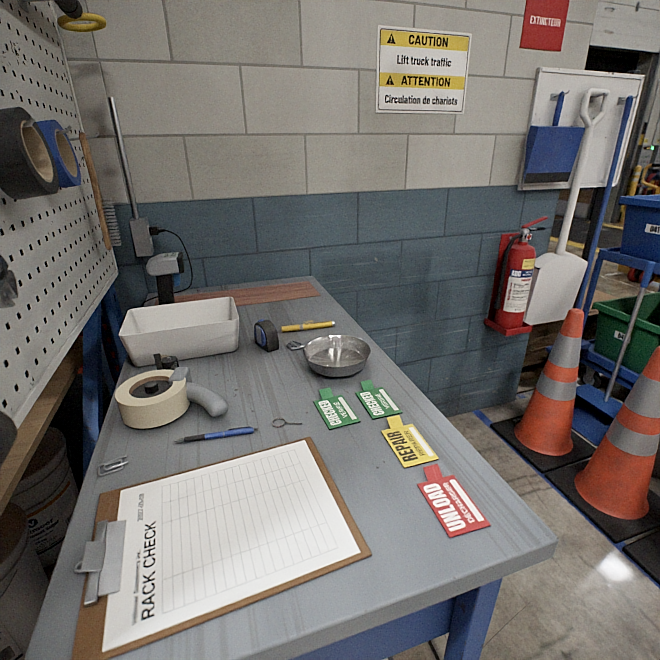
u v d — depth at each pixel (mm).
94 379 956
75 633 383
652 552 1354
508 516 507
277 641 380
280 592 423
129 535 483
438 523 499
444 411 2093
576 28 1477
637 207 1901
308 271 1534
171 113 1188
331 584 430
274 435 661
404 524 499
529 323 1955
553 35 1457
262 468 585
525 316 1928
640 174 7344
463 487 552
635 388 1398
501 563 452
